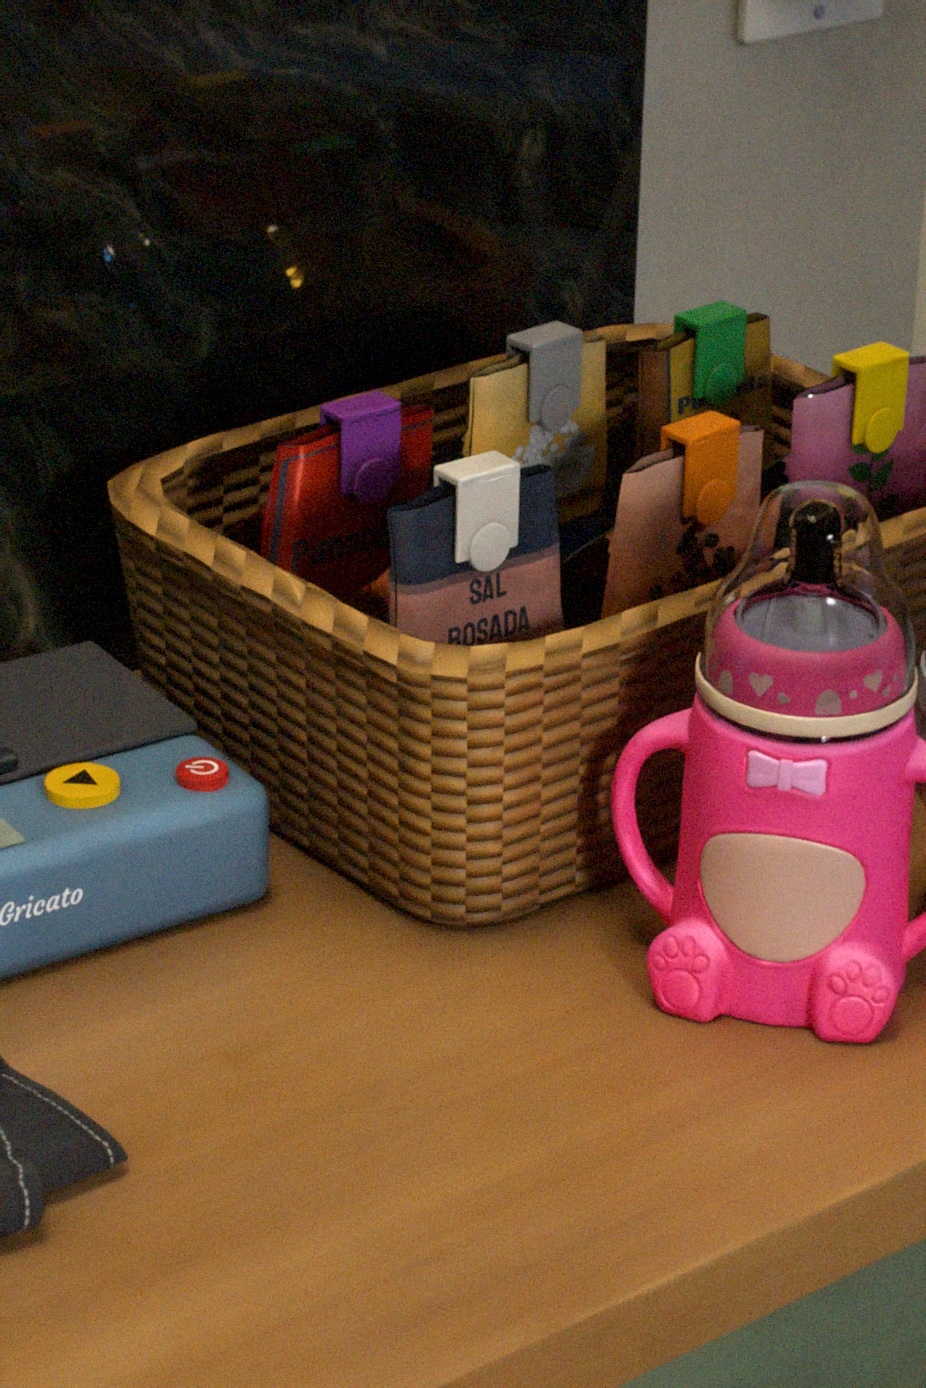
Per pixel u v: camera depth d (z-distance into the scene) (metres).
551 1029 1.052
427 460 1.162
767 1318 1.007
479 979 1.077
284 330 1.259
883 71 1.431
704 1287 0.950
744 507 1.152
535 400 1.176
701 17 1.358
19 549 1.221
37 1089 0.994
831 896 1.037
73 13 1.155
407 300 1.290
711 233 1.404
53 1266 0.938
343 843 1.121
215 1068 1.028
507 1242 0.952
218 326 1.240
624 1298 0.932
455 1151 0.992
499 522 1.078
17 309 1.183
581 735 1.085
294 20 1.212
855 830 1.030
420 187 1.274
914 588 1.166
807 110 1.412
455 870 1.087
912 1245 1.039
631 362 1.316
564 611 1.150
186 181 1.208
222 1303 0.925
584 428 1.202
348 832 1.116
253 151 1.221
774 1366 1.018
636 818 1.122
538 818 1.089
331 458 1.134
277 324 1.256
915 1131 1.006
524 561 1.094
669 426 1.125
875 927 1.050
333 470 1.136
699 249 1.403
